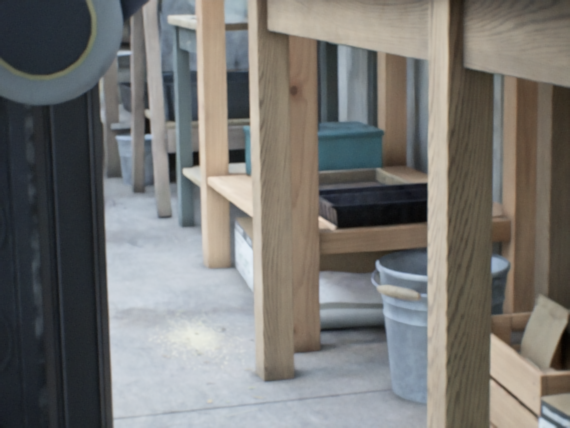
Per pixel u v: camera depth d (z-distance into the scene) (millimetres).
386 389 2490
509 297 2848
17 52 735
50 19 735
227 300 3148
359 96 4031
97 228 1107
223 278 3363
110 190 4660
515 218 2800
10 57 735
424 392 2397
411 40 1732
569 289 2683
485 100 1591
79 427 1070
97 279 1108
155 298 3176
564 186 2639
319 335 2728
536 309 2311
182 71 3919
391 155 3547
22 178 965
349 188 2932
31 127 960
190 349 2760
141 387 2521
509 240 2823
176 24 3815
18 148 961
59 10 735
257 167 2478
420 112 3555
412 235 2760
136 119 4497
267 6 2411
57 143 1008
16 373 995
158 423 2325
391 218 2777
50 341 1003
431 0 1603
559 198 2641
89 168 1080
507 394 2166
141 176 4578
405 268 2535
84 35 742
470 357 1646
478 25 1525
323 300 2877
